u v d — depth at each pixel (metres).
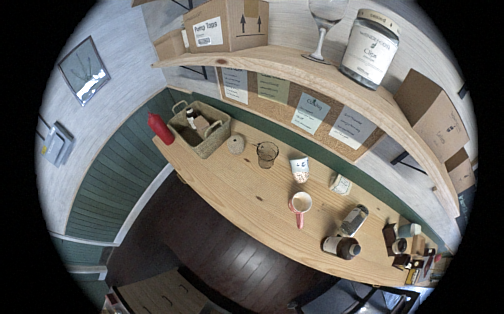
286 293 0.703
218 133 0.497
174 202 1.242
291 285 0.759
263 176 0.492
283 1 0.135
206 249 0.983
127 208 0.891
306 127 0.436
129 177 0.867
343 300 0.425
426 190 0.158
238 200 0.438
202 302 0.491
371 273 0.205
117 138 0.626
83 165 0.315
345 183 0.410
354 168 0.405
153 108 0.871
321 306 0.447
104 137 0.495
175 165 0.513
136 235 0.903
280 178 0.487
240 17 0.131
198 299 0.505
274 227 0.384
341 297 0.459
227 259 0.940
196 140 0.584
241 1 0.101
